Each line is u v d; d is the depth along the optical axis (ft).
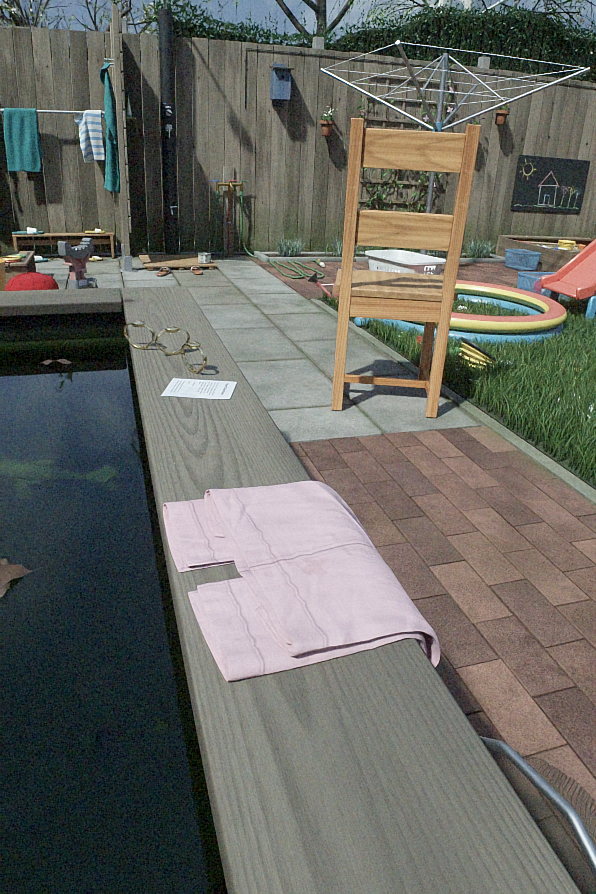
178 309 4.488
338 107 18.245
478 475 6.248
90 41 15.741
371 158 6.290
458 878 0.965
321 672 1.372
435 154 6.203
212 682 1.332
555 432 6.966
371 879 0.961
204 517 1.909
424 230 6.638
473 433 7.226
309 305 13.087
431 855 1.000
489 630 4.155
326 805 1.079
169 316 4.287
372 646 1.441
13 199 16.824
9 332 4.687
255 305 12.955
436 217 6.549
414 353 9.828
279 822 1.046
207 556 1.727
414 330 10.730
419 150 6.198
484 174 20.474
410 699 1.310
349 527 1.876
